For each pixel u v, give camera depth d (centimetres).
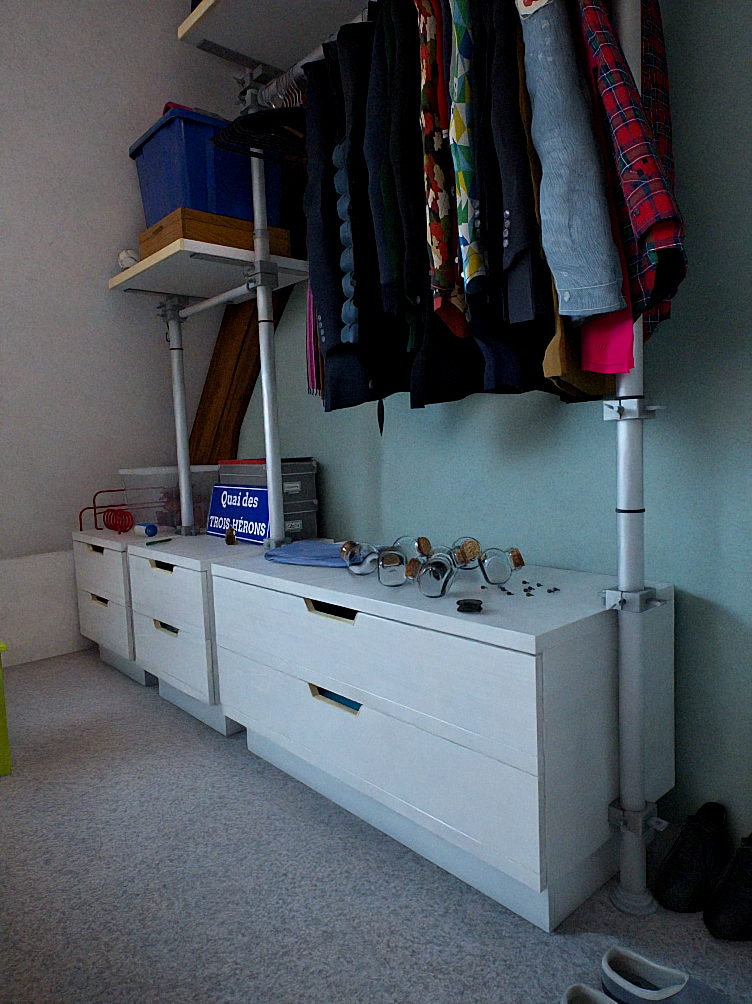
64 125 198.2
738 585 135.7
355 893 131.9
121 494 303.5
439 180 122.0
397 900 129.4
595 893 129.1
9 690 255.7
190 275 216.0
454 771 124.3
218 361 277.8
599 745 122.5
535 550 172.3
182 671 211.4
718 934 115.4
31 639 290.8
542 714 110.2
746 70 126.6
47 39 183.0
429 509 199.6
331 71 144.2
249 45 181.9
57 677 268.5
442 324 131.5
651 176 95.0
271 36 178.4
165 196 197.6
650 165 94.6
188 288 233.2
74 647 302.9
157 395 279.3
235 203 200.5
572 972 110.3
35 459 266.5
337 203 145.7
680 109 136.1
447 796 126.3
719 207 132.2
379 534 217.7
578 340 126.7
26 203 206.0
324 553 183.6
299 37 179.3
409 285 129.8
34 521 286.0
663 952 113.8
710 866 128.1
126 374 264.6
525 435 171.5
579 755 118.0
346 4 166.7
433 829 130.0
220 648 190.6
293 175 229.4
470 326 135.6
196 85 211.1
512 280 114.9
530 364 122.8
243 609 178.6
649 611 133.6
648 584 140.9
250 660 178.2
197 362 279.8
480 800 120.0
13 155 196.0
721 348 134.2
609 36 96.5
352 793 159.9
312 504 233.0
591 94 108.7
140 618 234.0
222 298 218.9
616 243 107.5
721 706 140.4
